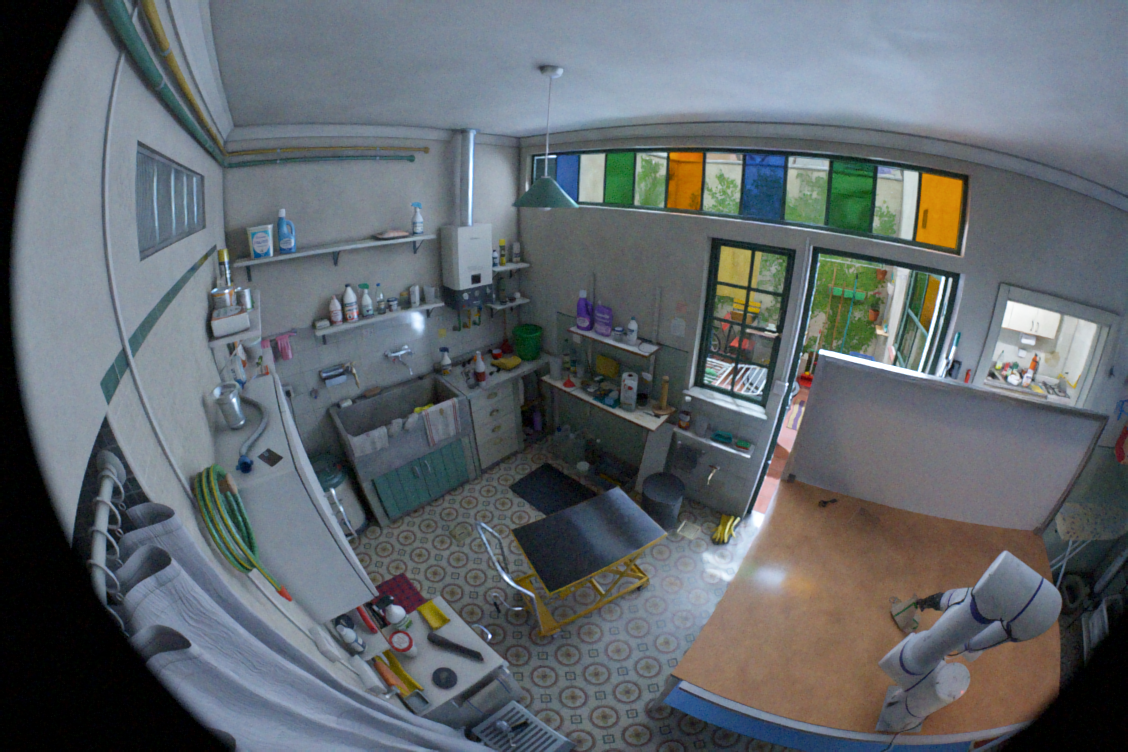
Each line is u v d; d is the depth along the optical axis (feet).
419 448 6.964
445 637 2.763
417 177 7.633
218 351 2.478
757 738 1.985
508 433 9.507
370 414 7.161
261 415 1.982
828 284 14.592
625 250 8.430
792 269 6.536
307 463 2.393
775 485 8.816
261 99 3.070
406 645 2.279
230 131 3.726
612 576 6.135
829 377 5.085
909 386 4.270
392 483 6.504
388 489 6.412
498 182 9.644
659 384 8.493
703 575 6.112
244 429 1.745
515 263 10.410
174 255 1.376
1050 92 1.268
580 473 9.319
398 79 3.770
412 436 6.796
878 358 12.302
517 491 8.465
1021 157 3.126
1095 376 2.332
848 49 2.391
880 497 4.598
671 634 4.705
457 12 2.292
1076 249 2.677
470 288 8.699
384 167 6.885
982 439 3.435
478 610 4.882
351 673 1.220
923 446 4.124
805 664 2.208
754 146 6.270
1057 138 1.880
